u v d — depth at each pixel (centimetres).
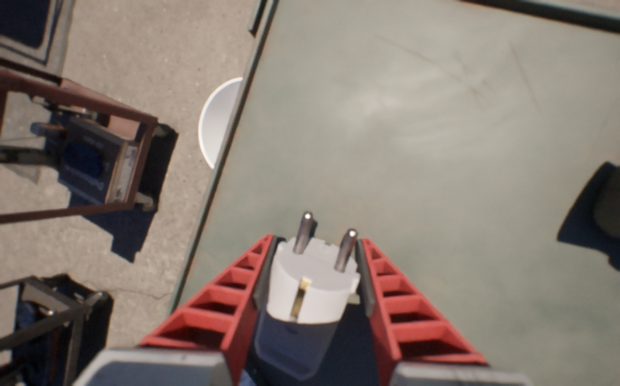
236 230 12.7
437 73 9.9
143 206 111.5
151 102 117.1
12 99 143.4
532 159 9.2
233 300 7.2
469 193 9.8
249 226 12.5
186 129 112.8
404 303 7.1
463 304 10.1
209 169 110.7
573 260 9.0
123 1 118.1
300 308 8.1
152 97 116.8
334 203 11.3
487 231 9.7
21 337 94.6
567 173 8.9
